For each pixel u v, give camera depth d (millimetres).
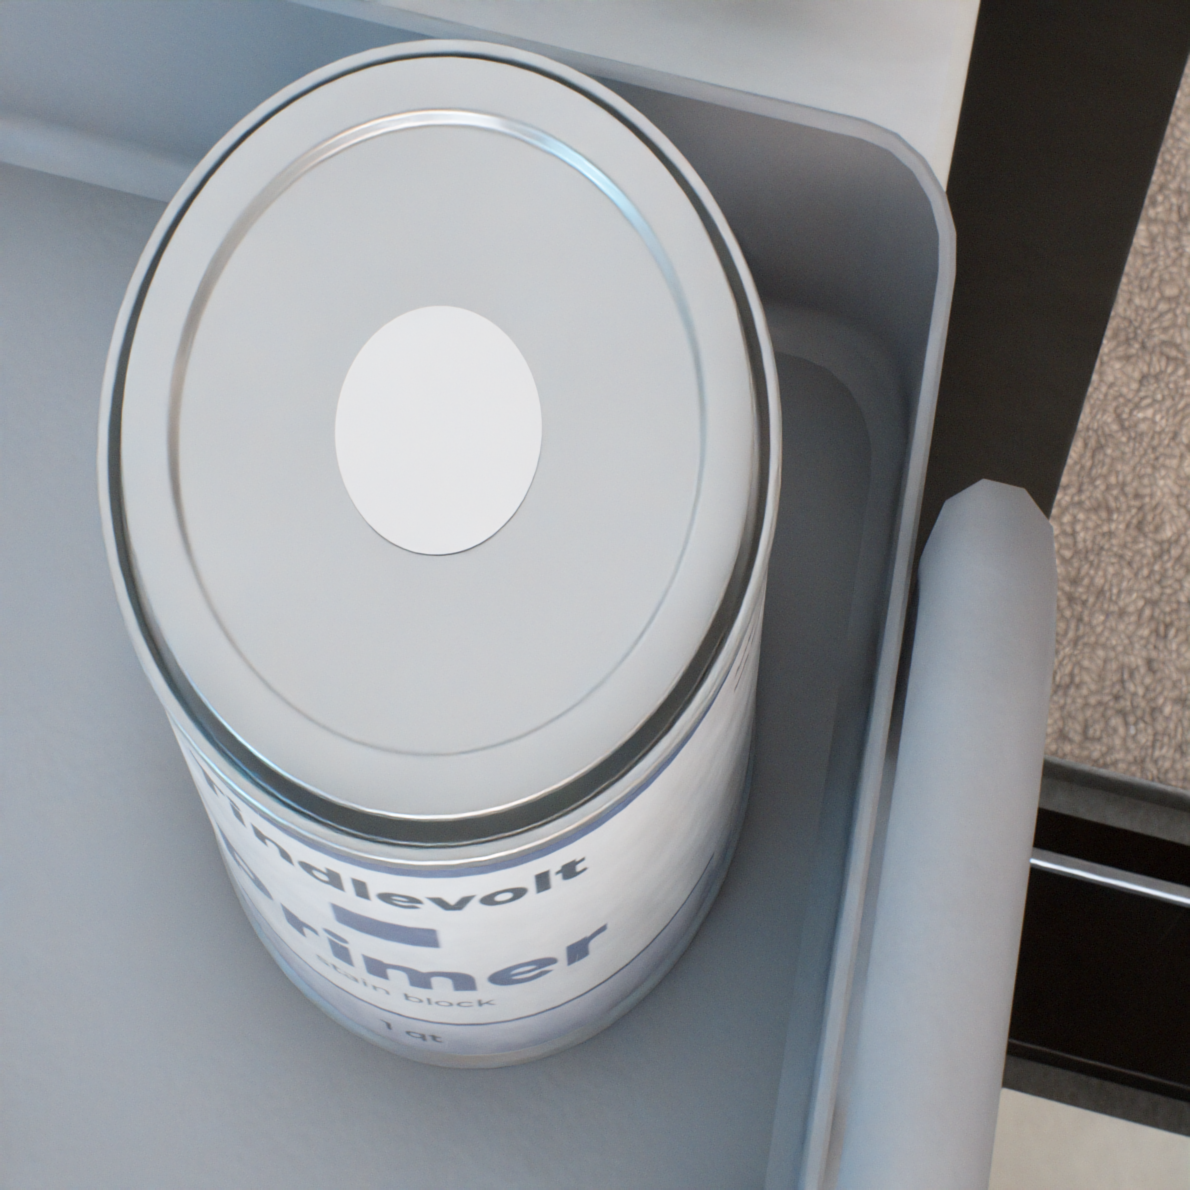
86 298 609
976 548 472
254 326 473
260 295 474
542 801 460
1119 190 680
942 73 619
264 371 471
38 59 590
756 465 473
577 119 479
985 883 447
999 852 450
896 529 561
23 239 612
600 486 466
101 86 593
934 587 470
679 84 540
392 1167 564
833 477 597
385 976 521
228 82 578
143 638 463
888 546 588
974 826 449
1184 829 1361
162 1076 569
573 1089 567
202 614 459
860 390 601
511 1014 539
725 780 522
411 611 461
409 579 462
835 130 538
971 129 673
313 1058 569
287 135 479
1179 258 1403
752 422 466
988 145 677
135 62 581
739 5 615
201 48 570
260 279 475
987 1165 445
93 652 590
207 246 475
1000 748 452
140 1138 566
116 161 614
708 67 639
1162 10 616
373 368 471
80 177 615
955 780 451
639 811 473
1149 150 662
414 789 452
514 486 465
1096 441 1381
